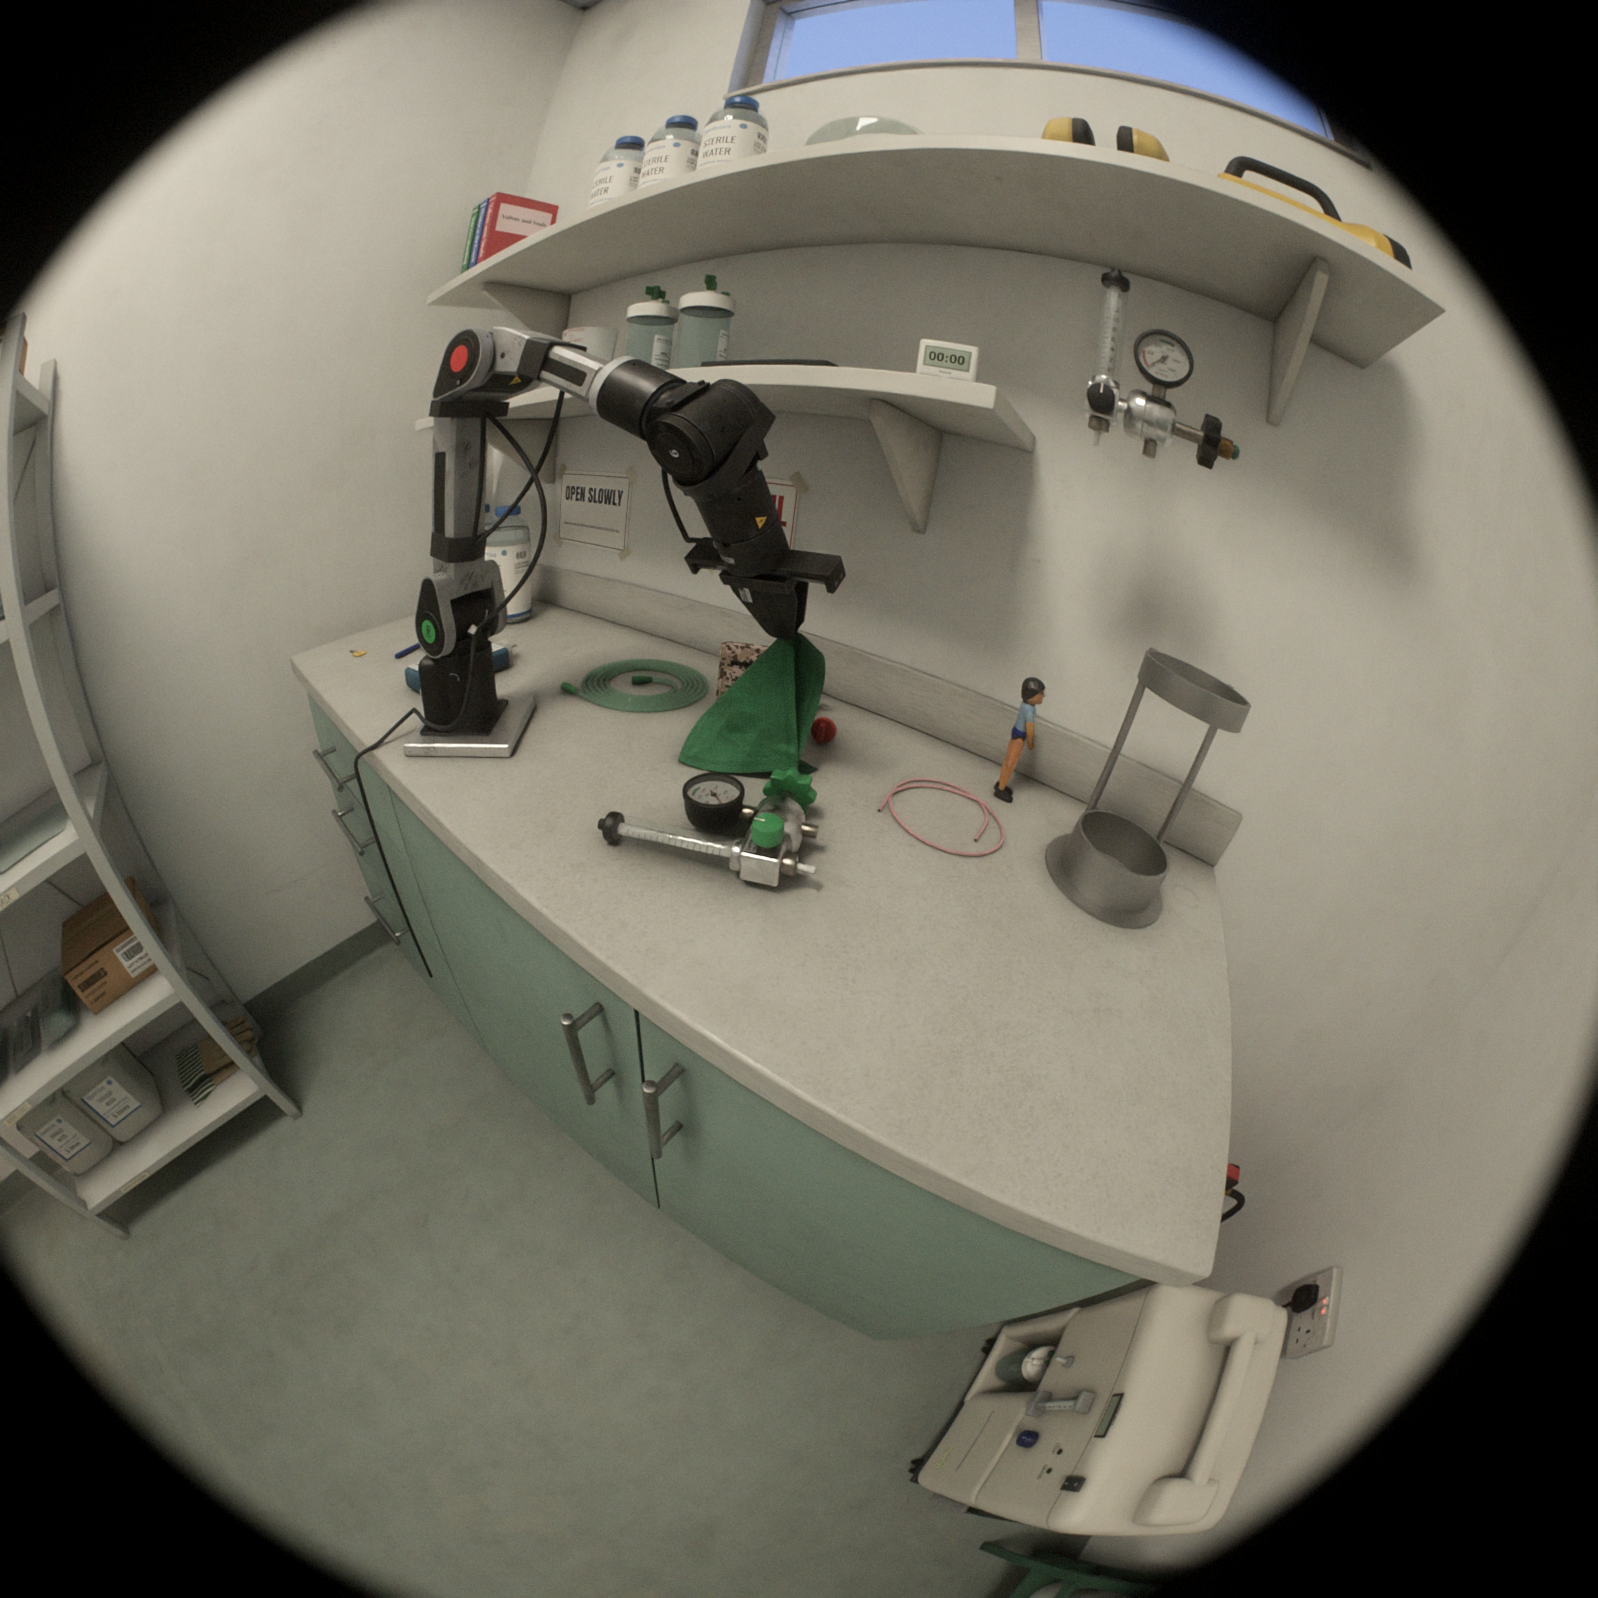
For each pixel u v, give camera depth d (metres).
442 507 0.444
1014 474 0.536
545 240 0.458
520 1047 0.759
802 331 0.580
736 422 0.329
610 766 0.581
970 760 0.693
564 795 0.528
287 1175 0.697
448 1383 0.465
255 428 0.546
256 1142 0.722
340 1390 0.350
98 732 0.482
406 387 0.763
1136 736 0.578
